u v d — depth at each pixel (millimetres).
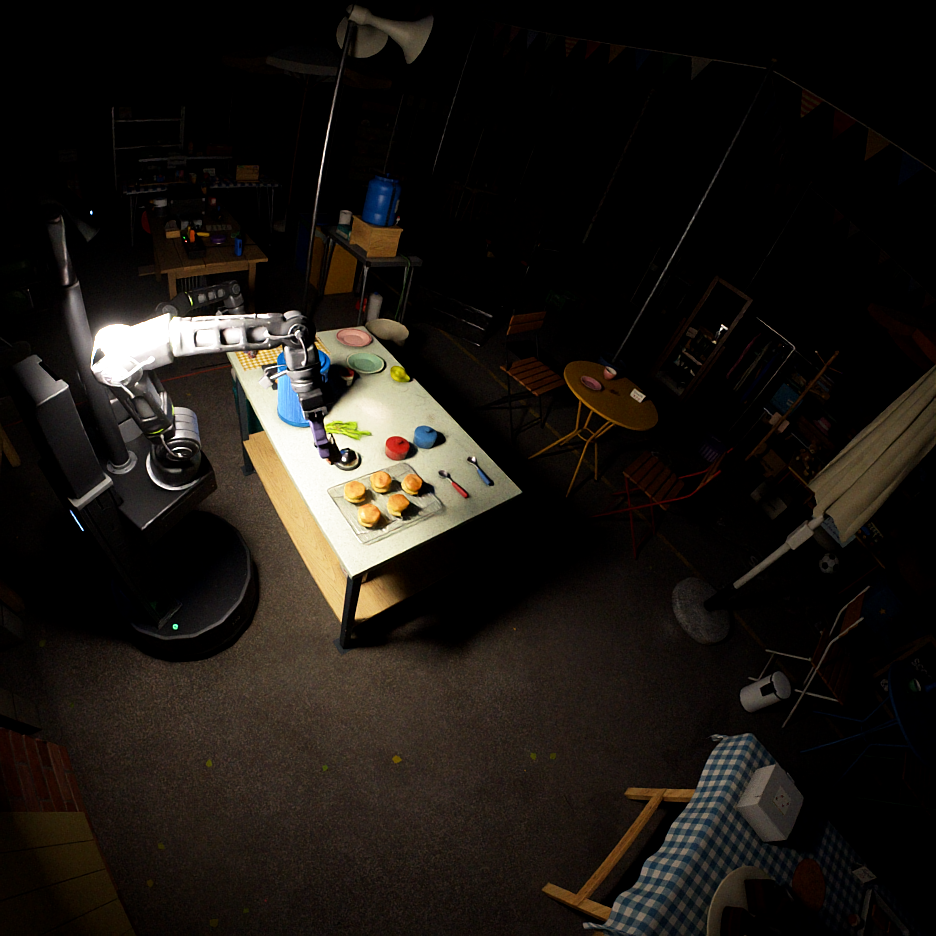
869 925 578
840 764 1728
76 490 705
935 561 2709
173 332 568
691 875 705
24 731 856
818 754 1761
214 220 2623
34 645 1095
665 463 3418
